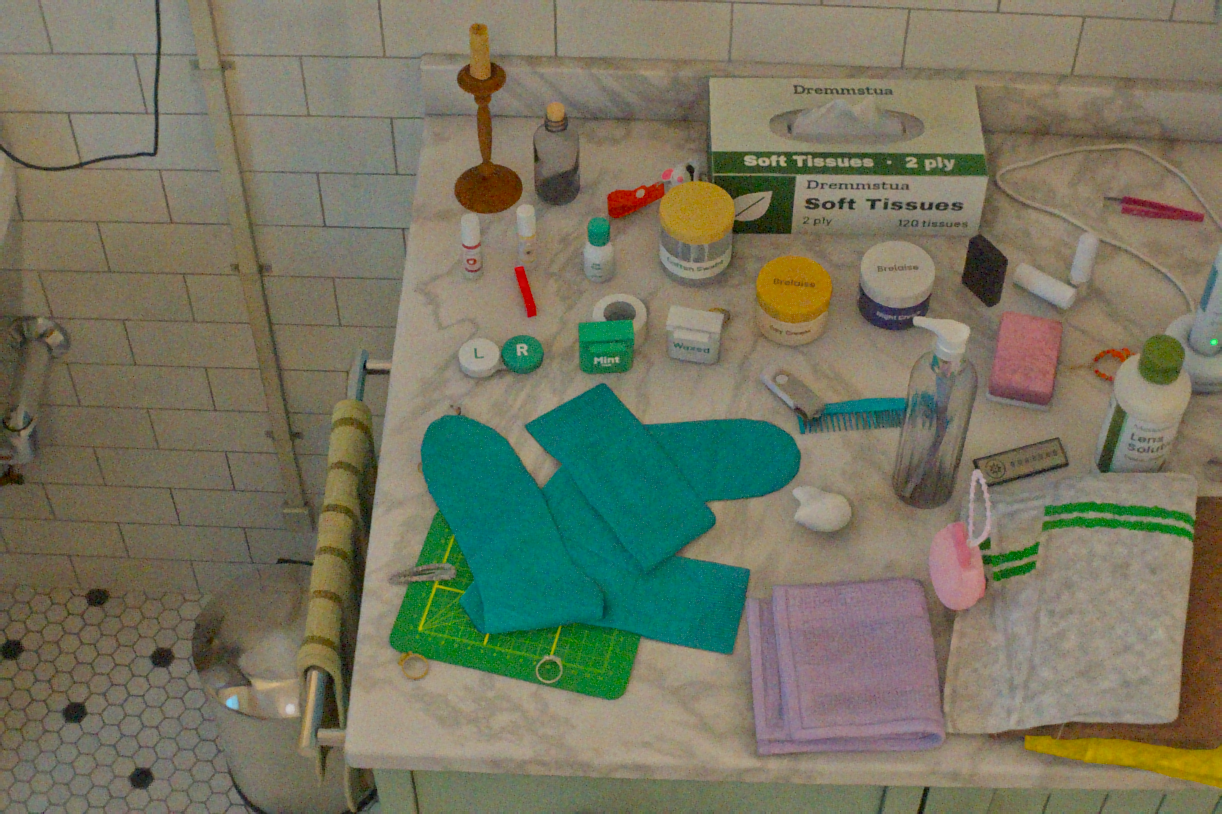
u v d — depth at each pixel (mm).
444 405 1726
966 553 1552
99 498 2471
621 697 1563
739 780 1547
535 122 1919
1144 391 1577
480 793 1646
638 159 1891
